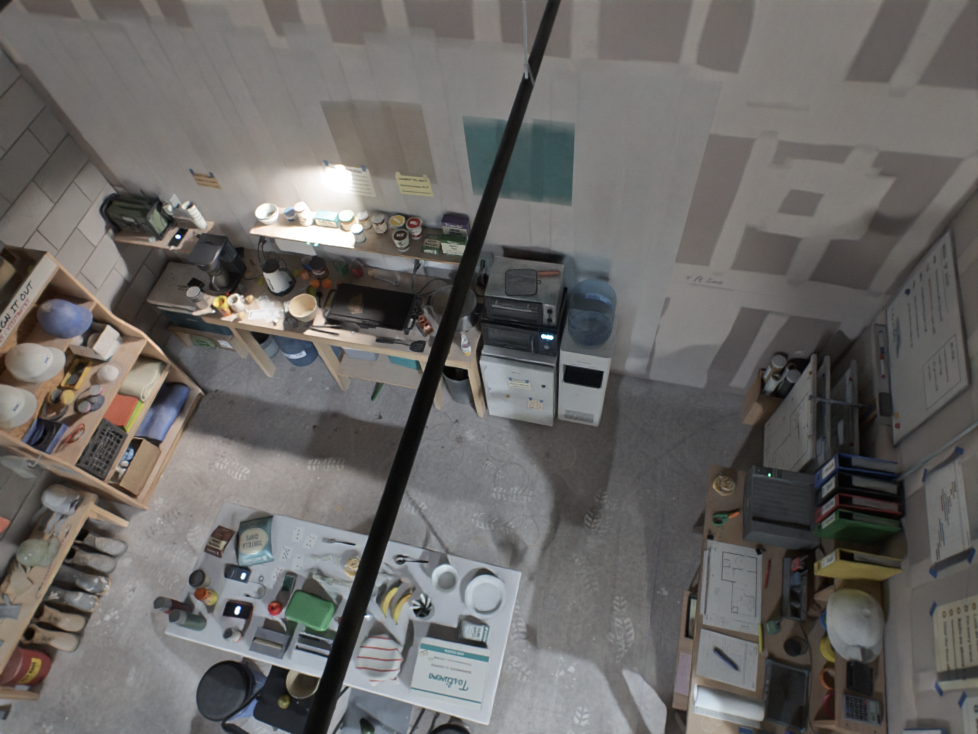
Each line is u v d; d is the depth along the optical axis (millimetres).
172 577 4386
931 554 2610
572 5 2500
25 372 3678
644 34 2531
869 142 2697
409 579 3523
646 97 2767
